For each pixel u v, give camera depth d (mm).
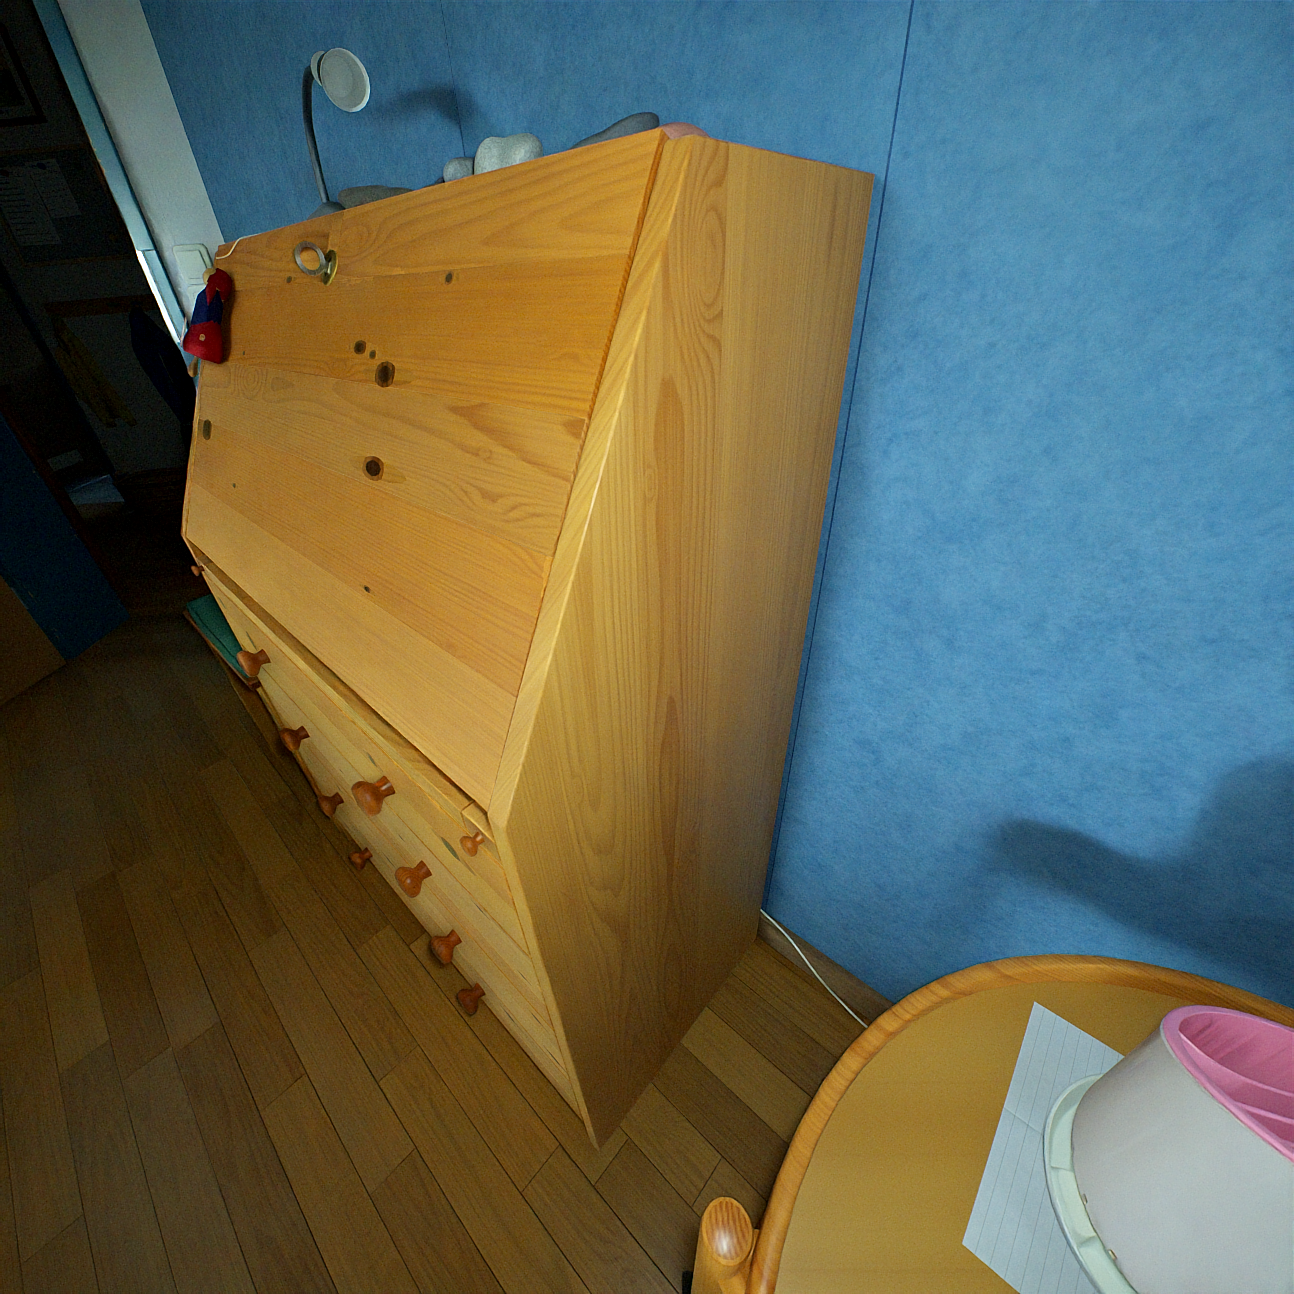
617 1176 722
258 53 835
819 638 622
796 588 543
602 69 496
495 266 344
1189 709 416
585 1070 590
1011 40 323
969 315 400
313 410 512
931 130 367
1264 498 339
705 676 465
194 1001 922
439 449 383
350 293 466
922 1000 386
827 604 595
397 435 418
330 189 868
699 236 282
